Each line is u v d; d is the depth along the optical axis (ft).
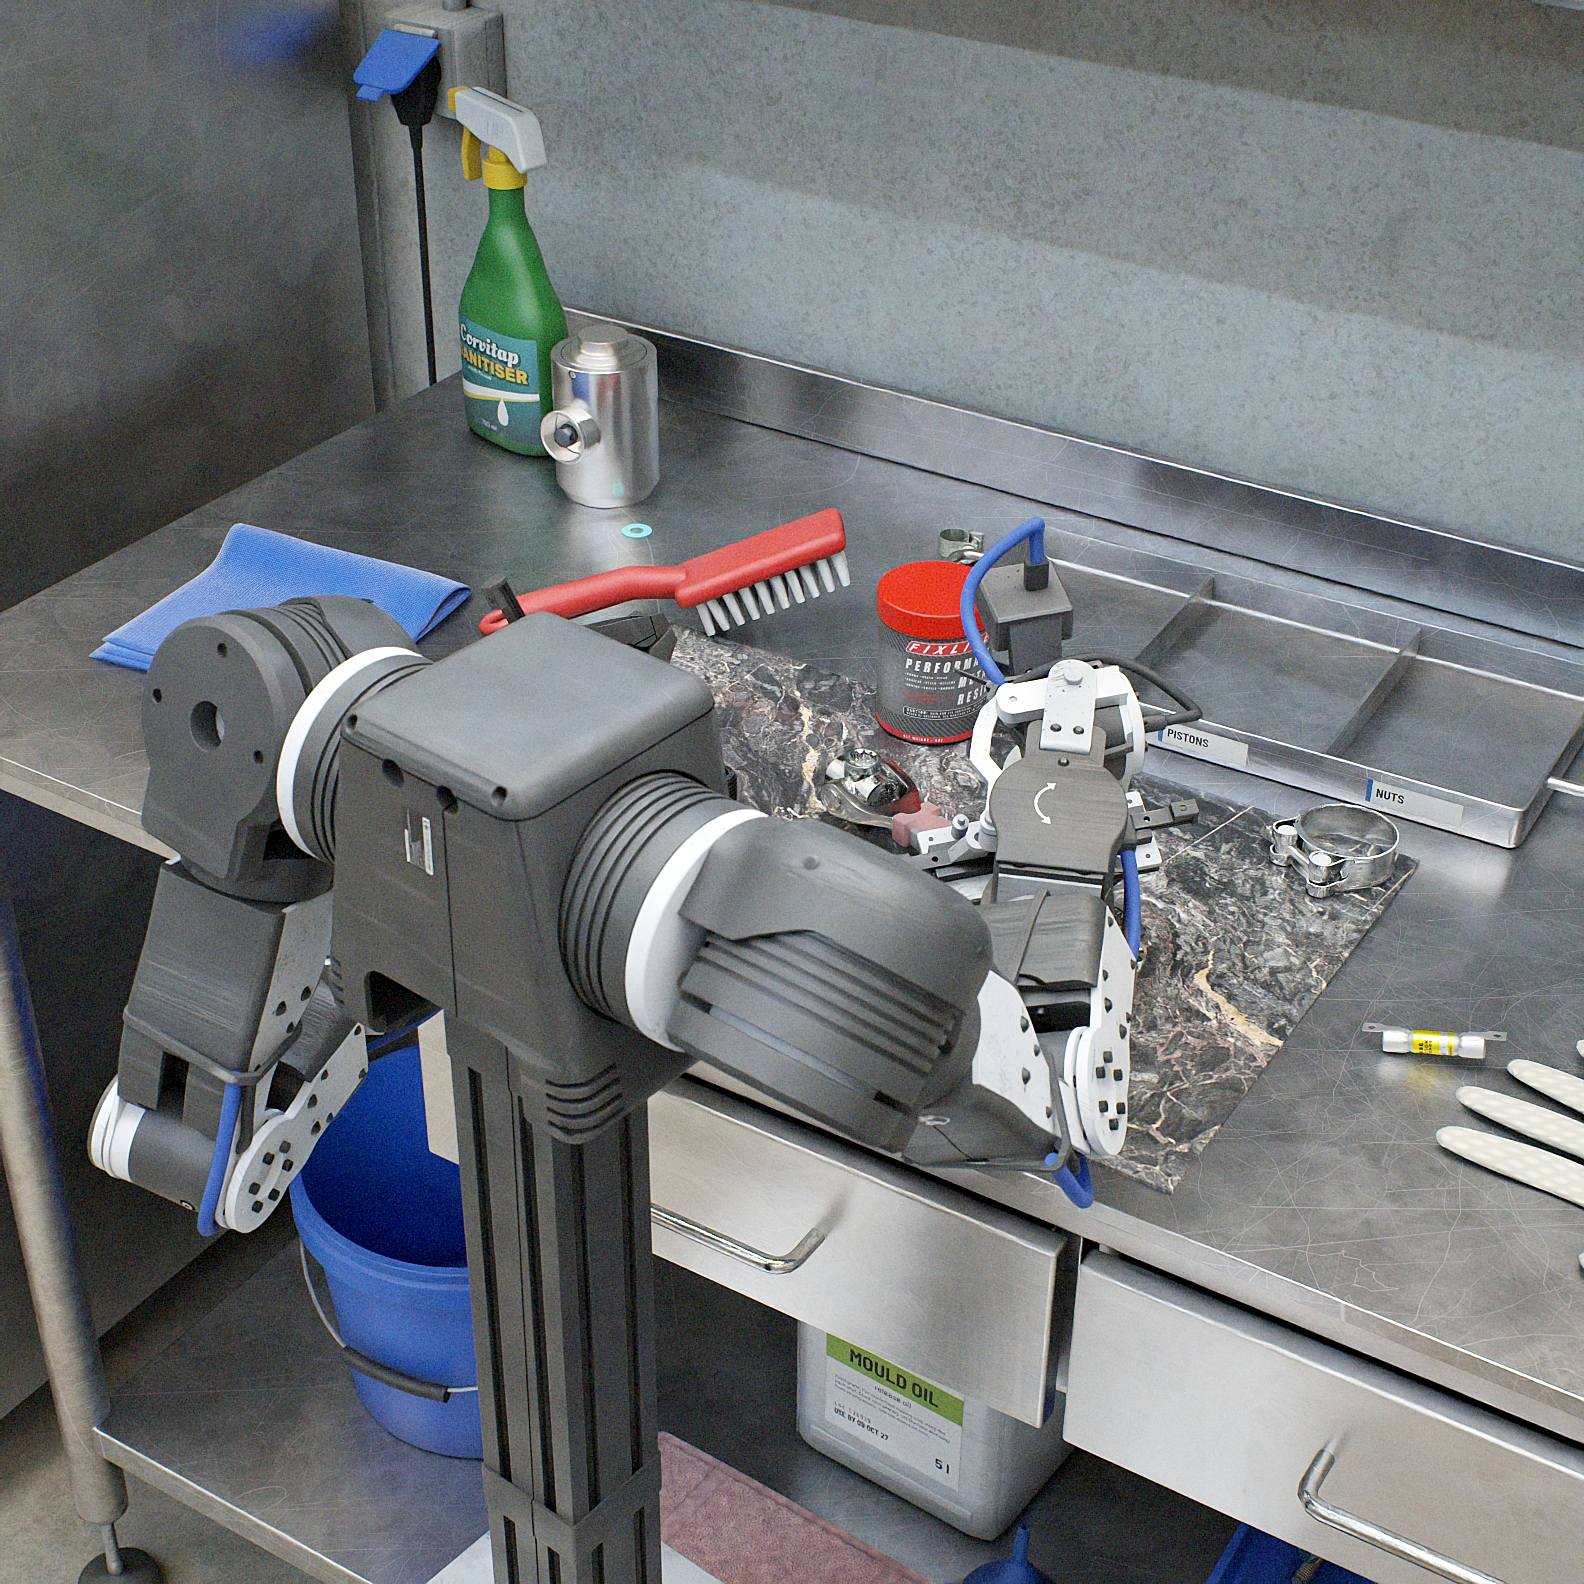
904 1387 6.225
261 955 3.639
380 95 6.512
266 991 3.668
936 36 6.035
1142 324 6.092
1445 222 5.565
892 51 6.118
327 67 6.674
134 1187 7.378
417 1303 6.125
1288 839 4.872
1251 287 5.891
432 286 7.291
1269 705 5.432
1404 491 5.919
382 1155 6.859
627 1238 3.778
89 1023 6.992
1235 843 4.978
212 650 3.509
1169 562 5.826
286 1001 3.748
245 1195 3.804
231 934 3.645
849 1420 6.422
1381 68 5.484
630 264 6.859
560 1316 3.672
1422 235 5.608
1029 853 3.838
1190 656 5.611
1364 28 5.464
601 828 3.155
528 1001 3.204
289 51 6.535
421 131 6.721
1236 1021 4.494
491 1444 3.972
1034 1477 6.390
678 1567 5.221
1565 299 5.499
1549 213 5.431
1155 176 5.893
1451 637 5.547
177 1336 7.912
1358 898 4.821
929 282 6.365
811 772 5.188
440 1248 7.108
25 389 6.103
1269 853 4.922
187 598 5.764
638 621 4.602
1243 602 5.775
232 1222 3.806
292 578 5.832
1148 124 5.842
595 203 6.827
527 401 6.385
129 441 6.457
